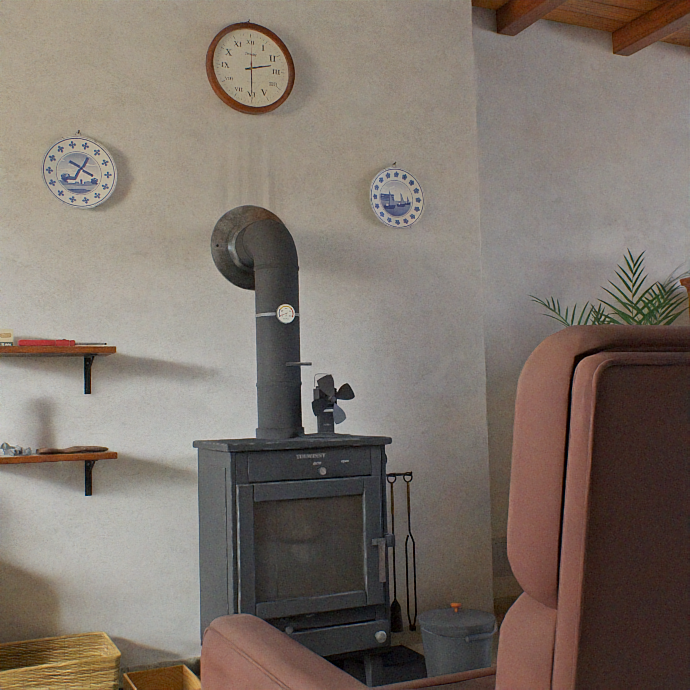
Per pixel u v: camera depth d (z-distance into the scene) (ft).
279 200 10.979
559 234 13.711
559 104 13.894
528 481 2.724
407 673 10.001
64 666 8.430
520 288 13.337
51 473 9.647
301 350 10.957
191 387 10.353
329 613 9.007
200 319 10.456
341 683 3.447
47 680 8.355
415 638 11.294
